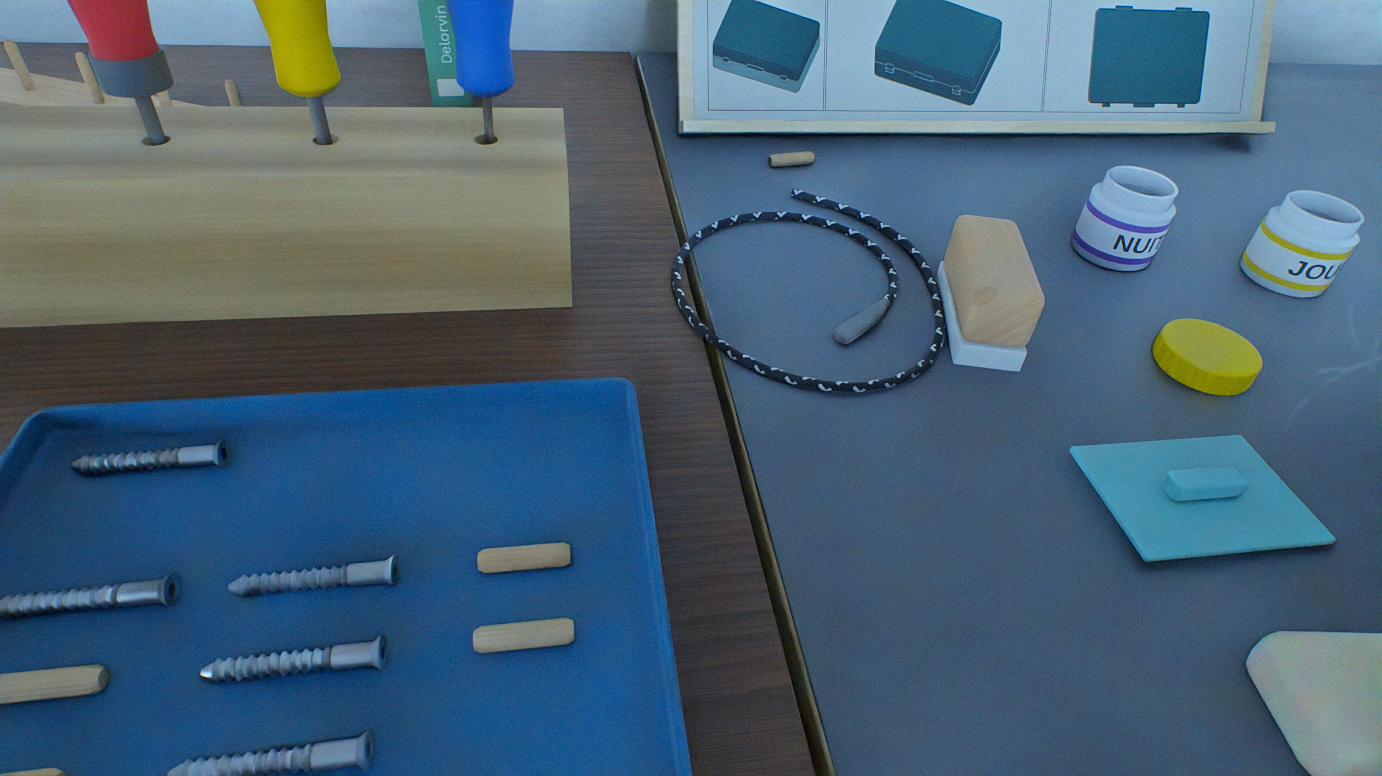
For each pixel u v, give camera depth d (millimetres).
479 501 295
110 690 233
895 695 254
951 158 553
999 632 274
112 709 229
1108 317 422
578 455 315
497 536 284
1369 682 246
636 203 475
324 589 263
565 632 250
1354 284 466
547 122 388
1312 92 709
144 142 346
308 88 332
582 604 266
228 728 227
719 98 540
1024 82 575
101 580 259
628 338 379
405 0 633
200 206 332
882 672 260
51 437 301
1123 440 351
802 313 404
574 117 558
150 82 323
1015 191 523
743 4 530
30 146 334
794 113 551
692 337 383
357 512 287
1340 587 300
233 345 355
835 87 552
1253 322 428
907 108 564
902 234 471
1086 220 457
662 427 336
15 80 515
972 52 564
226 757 216
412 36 650
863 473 325
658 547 272
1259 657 260
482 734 232
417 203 347
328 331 367
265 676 240
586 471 310
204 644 246
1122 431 356
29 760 217
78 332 354
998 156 561
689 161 521
